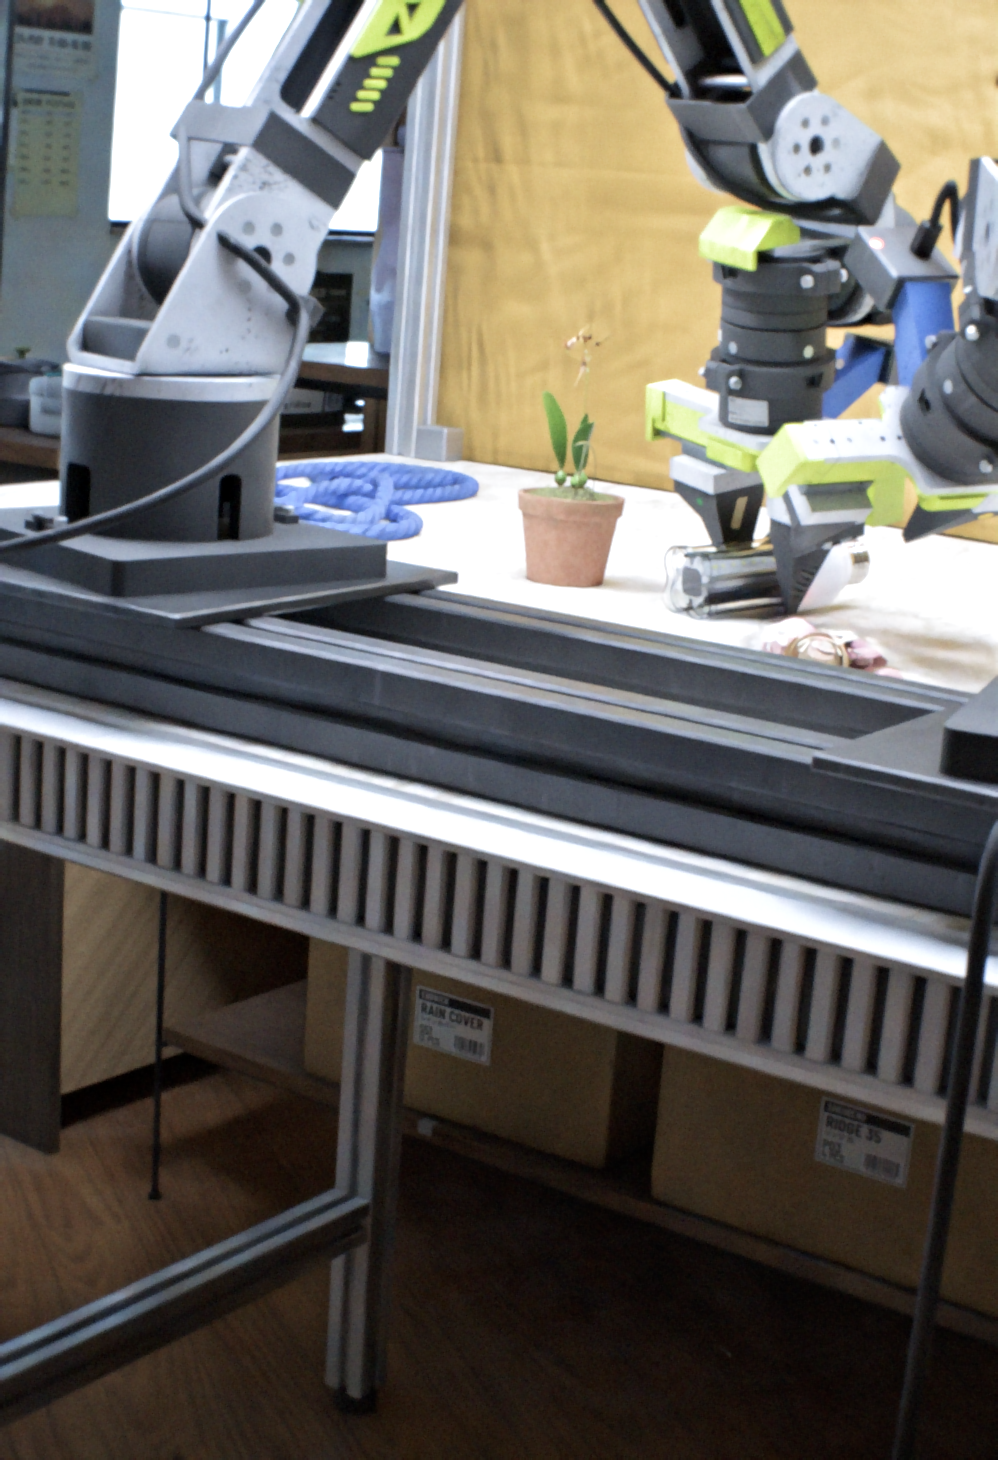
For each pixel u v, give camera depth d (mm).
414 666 837
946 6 1578
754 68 1094
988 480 1105
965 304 1030
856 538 1198
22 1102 2557
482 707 811
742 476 1242
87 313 974
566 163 1783
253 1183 2520
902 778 705
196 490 943
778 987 711
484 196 1831
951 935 707
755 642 1163
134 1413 2015
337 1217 1950
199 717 889
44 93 5384
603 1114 2128
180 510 943
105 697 916
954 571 1472
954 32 1580
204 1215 2430
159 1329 1778
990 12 1565
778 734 773
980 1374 2199
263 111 940
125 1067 2622
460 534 1457
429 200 1810
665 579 1341
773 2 1087
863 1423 2093
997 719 722
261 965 2790
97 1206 2428
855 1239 1963
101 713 903
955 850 723
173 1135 2630
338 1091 2283
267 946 2793
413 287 1841
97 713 905
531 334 1826
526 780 805
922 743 748
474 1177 2584
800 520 1106
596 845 778
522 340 1831
